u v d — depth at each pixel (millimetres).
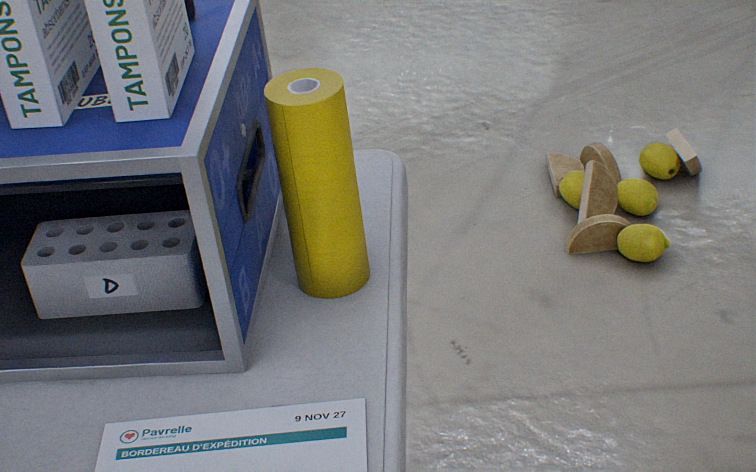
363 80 3112
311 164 1054
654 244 2315
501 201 2592
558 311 2273
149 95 983
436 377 2163
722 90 2865
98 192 1329
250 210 1112
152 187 1325
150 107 990
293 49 3305
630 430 2003
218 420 1015
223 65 1061
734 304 2232
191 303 1136
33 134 1000
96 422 1034
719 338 2161
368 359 1061
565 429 2022
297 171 1062
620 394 2075
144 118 996
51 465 998
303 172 1060
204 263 1000
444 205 2605
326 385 1039
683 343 2162
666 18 3201
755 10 3180
